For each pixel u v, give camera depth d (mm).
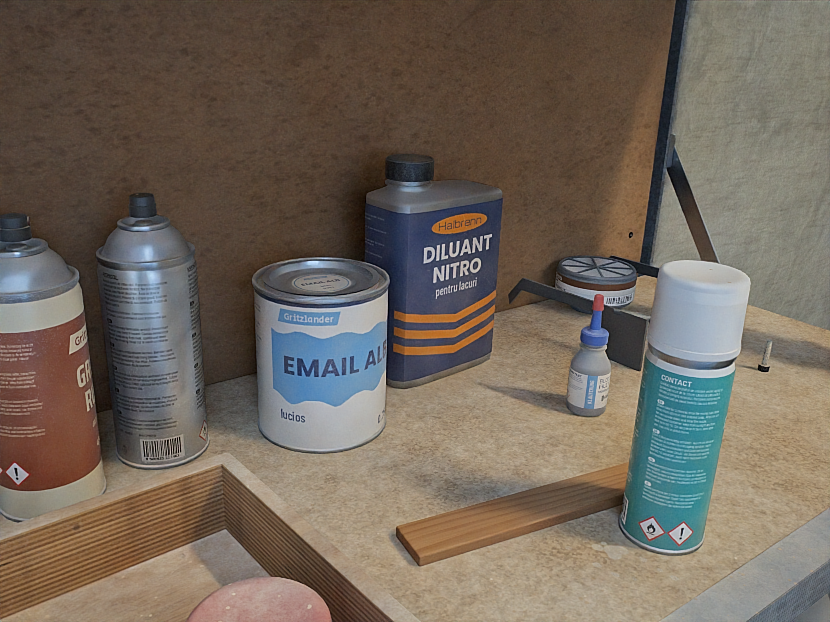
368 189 697
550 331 801
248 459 552
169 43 556
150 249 491
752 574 451
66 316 448
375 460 556
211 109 589
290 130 633
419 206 612
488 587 435
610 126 867
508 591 432
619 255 946
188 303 513
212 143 597
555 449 579
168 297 499
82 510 399
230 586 343
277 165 636
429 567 449
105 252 498
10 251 433
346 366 544
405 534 464
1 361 437
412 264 626
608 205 905
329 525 483
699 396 430
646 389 450
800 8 1077
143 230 493
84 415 475
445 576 442
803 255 1299
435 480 535
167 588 412
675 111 977
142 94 555
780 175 1177
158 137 571
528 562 456
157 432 526
